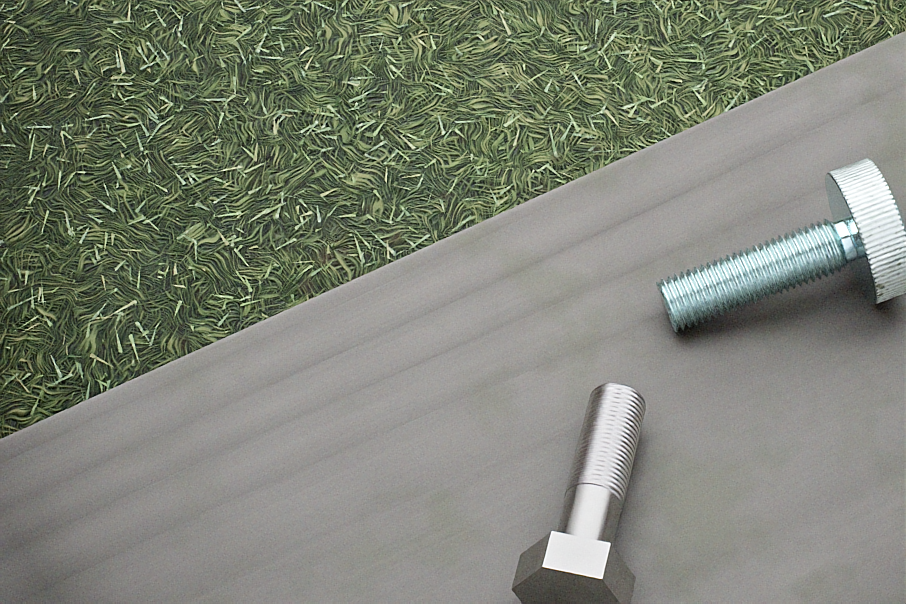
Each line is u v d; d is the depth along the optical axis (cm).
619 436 38.8
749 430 40.2
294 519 38.8
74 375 140.0
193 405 40.1
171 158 150.3
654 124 153.5
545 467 39.6
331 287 144.7
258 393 40.3
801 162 43.8
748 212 43.1
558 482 39.4
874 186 40.3
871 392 40.8
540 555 36.8
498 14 158.8
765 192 43.4
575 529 37.5
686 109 154.4
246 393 40.3
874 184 40.3
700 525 39.0
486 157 151.3
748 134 44.2
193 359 40.7
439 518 38.9
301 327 41.2
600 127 153.2
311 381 40.5
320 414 40.1
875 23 159.6
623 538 38.8
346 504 39.0
